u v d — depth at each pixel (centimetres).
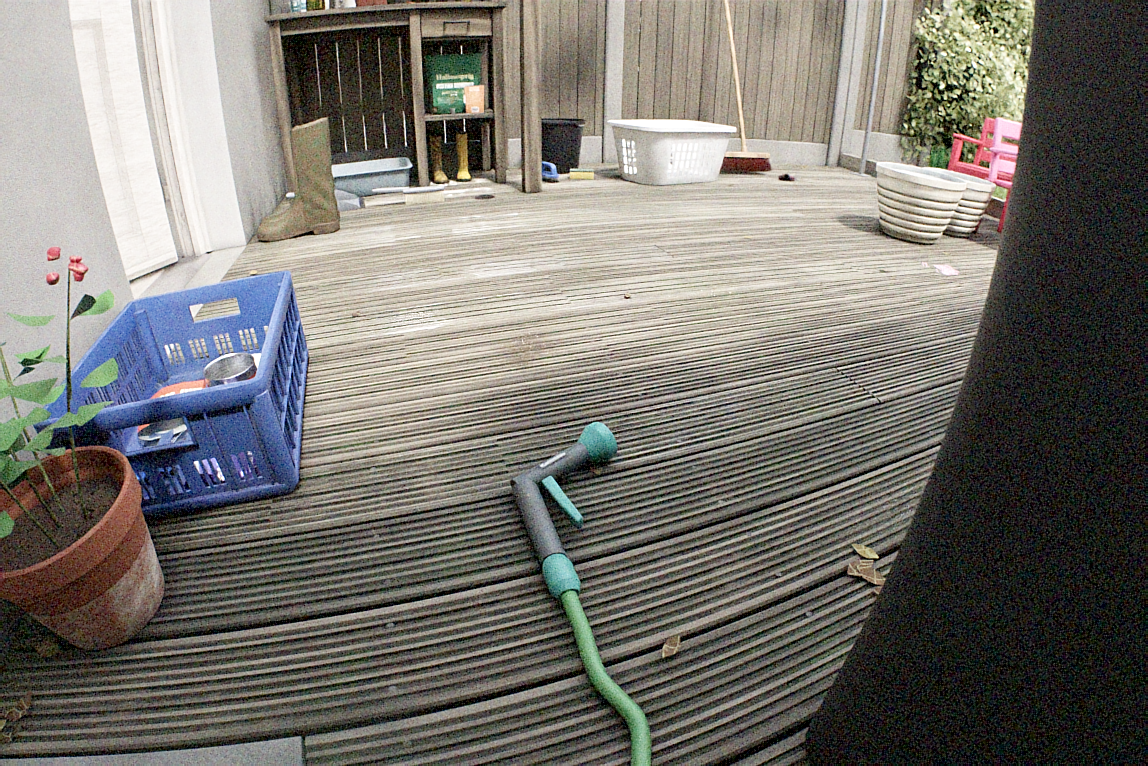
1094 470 14.6
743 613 49.9
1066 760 15.1
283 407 63.4
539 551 53.9
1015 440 17.9
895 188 166.7
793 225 183.0
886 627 26.6
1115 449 13.8
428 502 62.8
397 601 50.5
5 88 43.9
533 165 210.3
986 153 224.9
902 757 25.2
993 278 19.2
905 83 333.9
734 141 313.2
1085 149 13.0
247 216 163.6
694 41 274.6
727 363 94.2
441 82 215.8
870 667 28.0
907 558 25.2
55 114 55.7
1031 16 315.6
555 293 120.1
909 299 125.2
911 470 68.2
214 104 135.6
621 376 89.3
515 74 255.1
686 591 52.5
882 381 89.3
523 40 184.5
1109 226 12.9
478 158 270.5
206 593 48.2
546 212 186.4
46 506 37.0
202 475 58.0
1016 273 17.1
